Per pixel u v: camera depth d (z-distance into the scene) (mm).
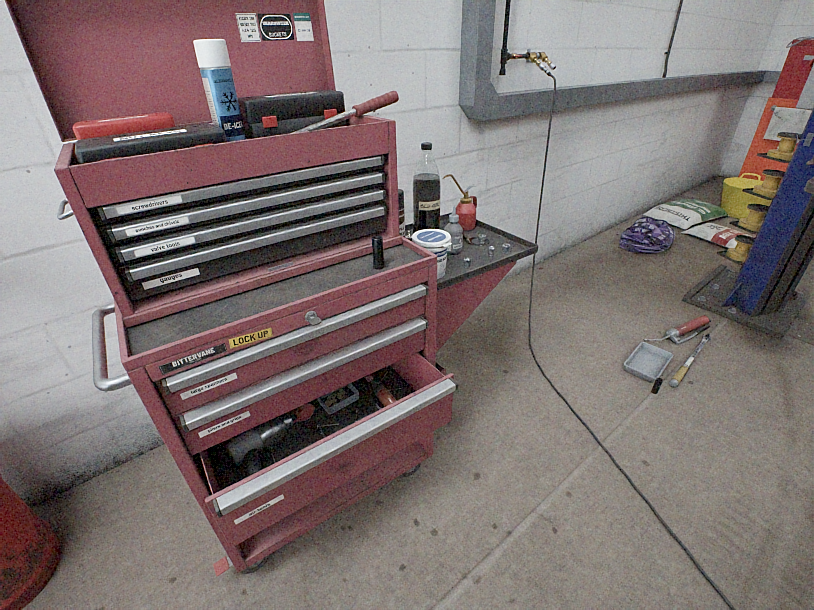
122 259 749
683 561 1221
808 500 1365
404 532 1331
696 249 3100
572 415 1736
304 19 1050
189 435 841
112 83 881
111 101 892
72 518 1383
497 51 1886
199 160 748
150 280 817
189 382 755
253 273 930
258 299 882
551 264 2936
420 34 1604
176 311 836
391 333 1027
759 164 3710
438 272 1146
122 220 817
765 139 3609
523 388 1883
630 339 2171
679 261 2934
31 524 1182
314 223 950
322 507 1242
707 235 3188
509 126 2153
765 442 1579
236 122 898
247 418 908
